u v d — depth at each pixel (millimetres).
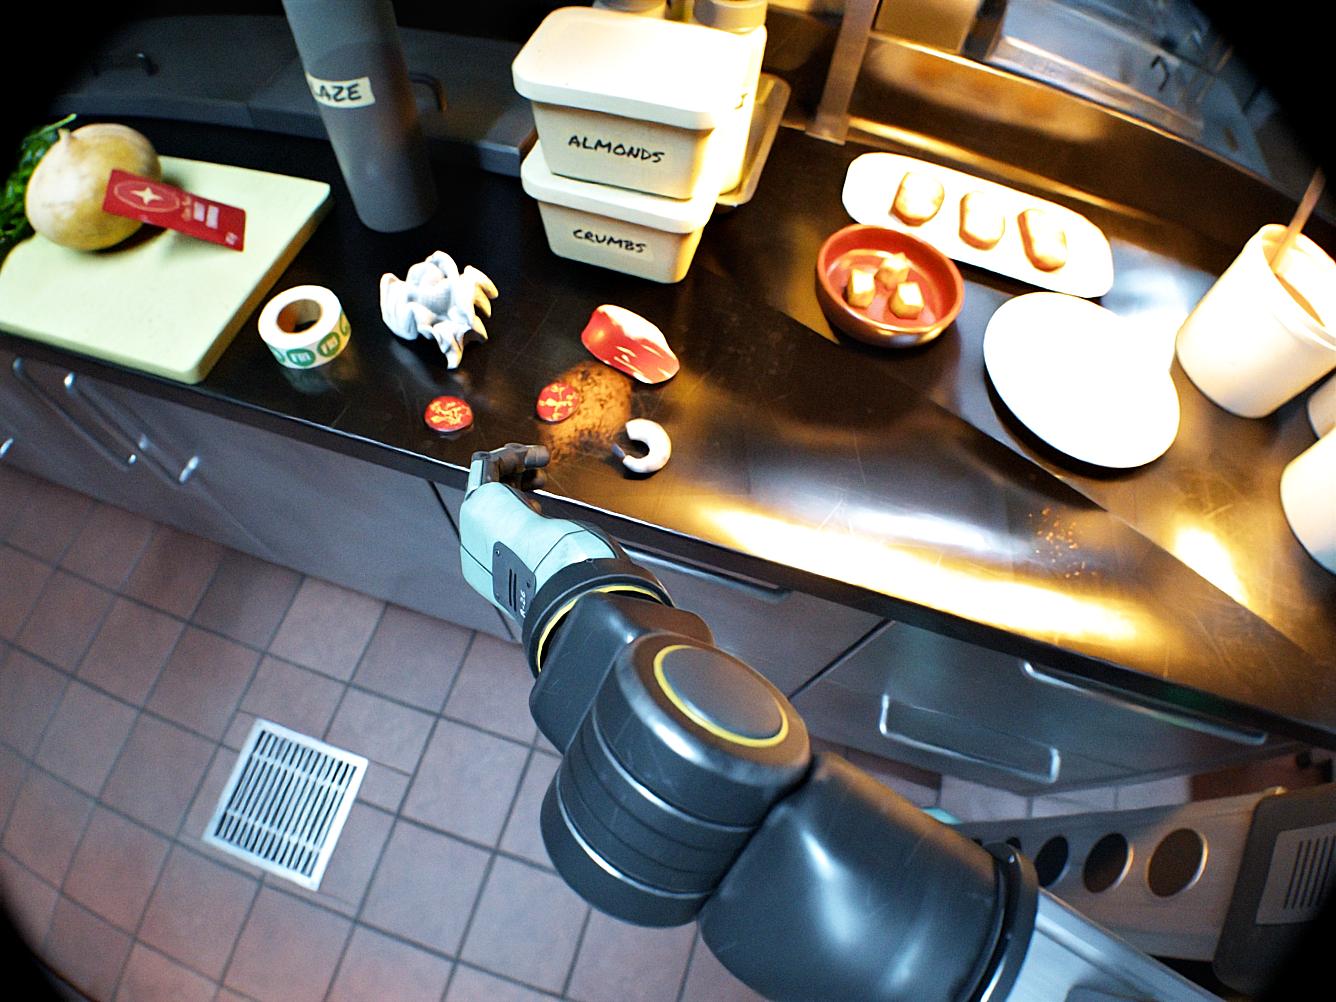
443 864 1209
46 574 1379
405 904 1175
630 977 1151
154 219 517
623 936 1180
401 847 1216
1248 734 551
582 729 205
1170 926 470
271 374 544
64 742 1234
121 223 533
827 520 519
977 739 920
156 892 1138
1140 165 677
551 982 1140
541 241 625
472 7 744
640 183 517
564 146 498
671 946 1177
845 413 563
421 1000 1110
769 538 509
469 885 1198
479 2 736
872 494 531
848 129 735
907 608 499
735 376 572
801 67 712
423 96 662
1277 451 585
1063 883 639
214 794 1225
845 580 499
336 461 700
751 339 590
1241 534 541
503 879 1207
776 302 610
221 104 658
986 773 1087
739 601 715
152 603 1373
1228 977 370
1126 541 529
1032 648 497
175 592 1387
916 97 702
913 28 696
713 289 612
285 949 1123
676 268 587
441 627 1400
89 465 1071
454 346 541
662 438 523
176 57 696
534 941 1167
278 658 1349
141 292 551
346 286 589
